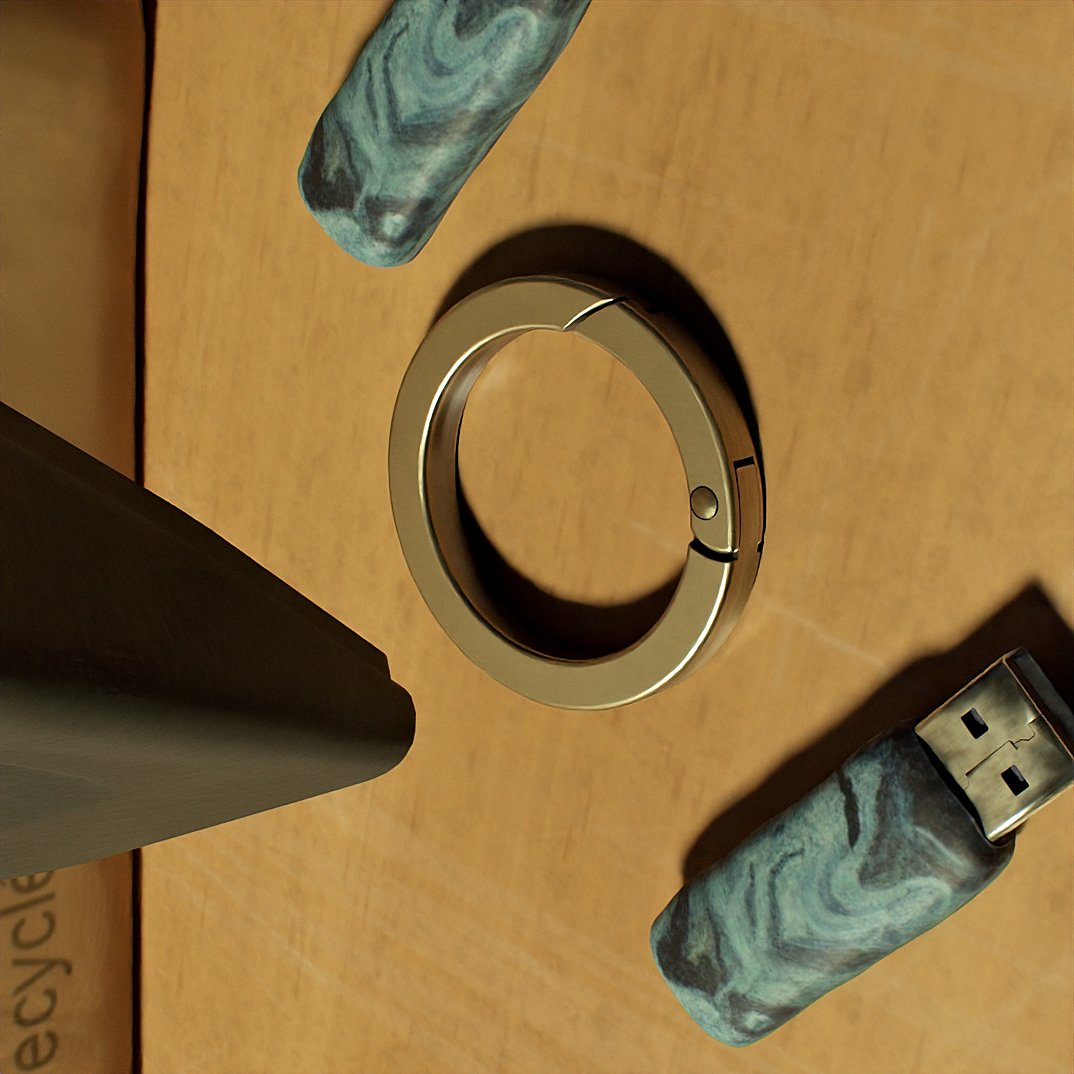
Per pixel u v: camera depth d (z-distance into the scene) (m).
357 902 0.265
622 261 0.225
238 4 0.249
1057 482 0.201
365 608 0.255
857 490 0.213
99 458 0.264
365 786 0.260
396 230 0.232
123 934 0.286
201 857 0.280
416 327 0.242
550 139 0.227
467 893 0.254
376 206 0.231
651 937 0.229
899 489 0.211
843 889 0.212
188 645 0.052
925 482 0.209
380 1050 0.267
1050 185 0.196
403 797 0.257
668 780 0.233
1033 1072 0.213
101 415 0.263
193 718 0.052
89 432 0.262
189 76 0.256
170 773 0.056
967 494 0.206
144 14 0.258
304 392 0.254
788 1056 0.231
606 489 0.231
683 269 0.220
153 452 0.271
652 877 0.237
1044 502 0.202
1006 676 0.200
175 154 0.259
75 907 0.277
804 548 0.218
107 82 0.251
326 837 0.266
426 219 0.232
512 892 0.249
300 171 0.238
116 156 0.256
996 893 0.212
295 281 0.252
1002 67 0.196
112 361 0.263
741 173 0.214
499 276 0.234
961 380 0.204
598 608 0.235
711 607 0.219
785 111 0.210
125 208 0.259
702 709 0.229
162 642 0.050
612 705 0.229
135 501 0.053
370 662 0.066
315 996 0.272
